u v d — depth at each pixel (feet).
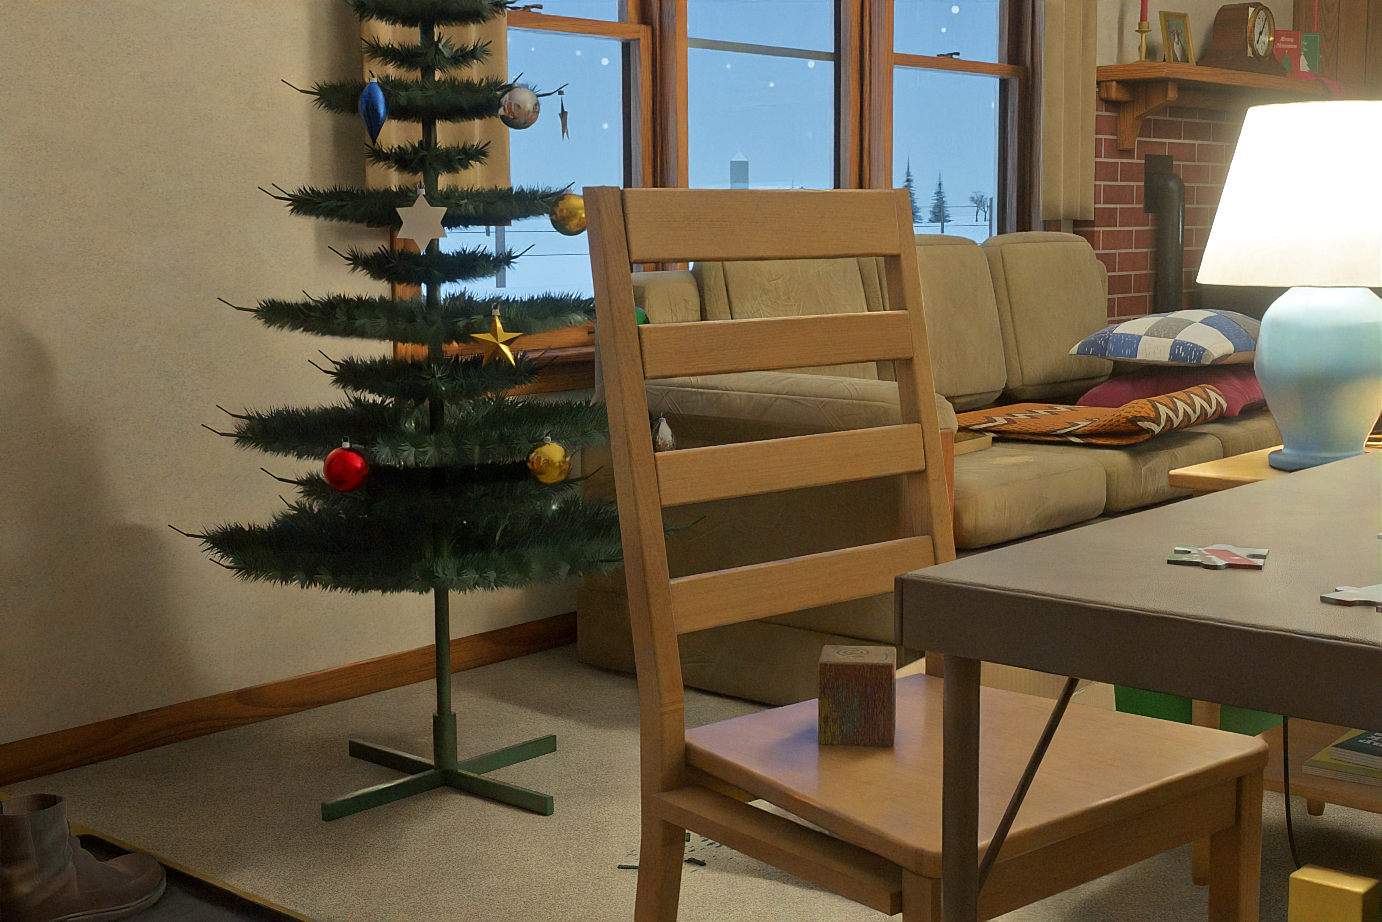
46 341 9.840
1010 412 13.593
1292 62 20.029
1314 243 7.468
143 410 10.318
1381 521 4.080
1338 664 2.962
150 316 10.303
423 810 9.370
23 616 9.870
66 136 9.830
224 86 10.543
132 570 10.349
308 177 11.036
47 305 9.827
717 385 11.257
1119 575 3.489
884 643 10.581
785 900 8.091
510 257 9.492
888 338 6.029
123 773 10.044
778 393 10.928
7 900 7.431
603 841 8.880
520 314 8.863
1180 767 5.100
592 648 12.210
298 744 10.576
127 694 10.389
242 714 10.945
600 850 8.753
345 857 8.685
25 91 9.635
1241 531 3.965
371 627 11.685
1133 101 17.721
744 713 11.162
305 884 8.334
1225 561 3.570
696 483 5.456
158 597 10.490
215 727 10.808
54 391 9.899
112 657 10.298
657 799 5.287
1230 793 5.306
